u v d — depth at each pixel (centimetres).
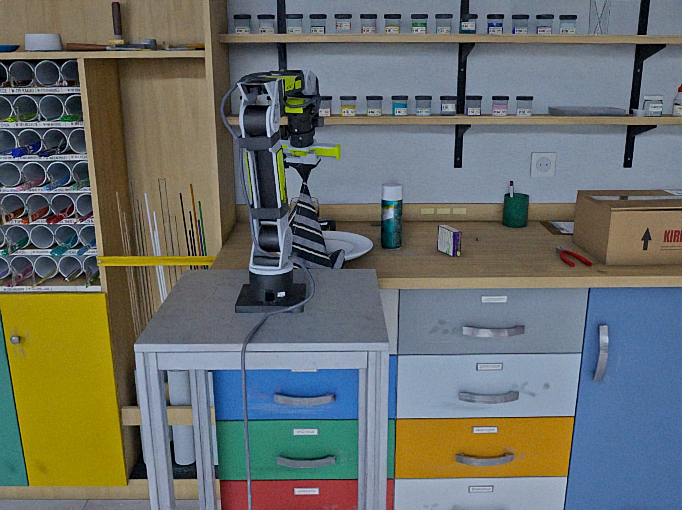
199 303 143.7
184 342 124.1
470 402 183.3
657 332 178.2
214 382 180.5
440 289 173.9
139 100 216.0
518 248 195.9
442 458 188.2
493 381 181.6
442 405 183.4
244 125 128.9
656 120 203.6
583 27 213.7
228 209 211.2
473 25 199.6
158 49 196.0
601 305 175.8
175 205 226.0
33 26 209.0
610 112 204.8
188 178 223.4
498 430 185.9
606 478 190.9
